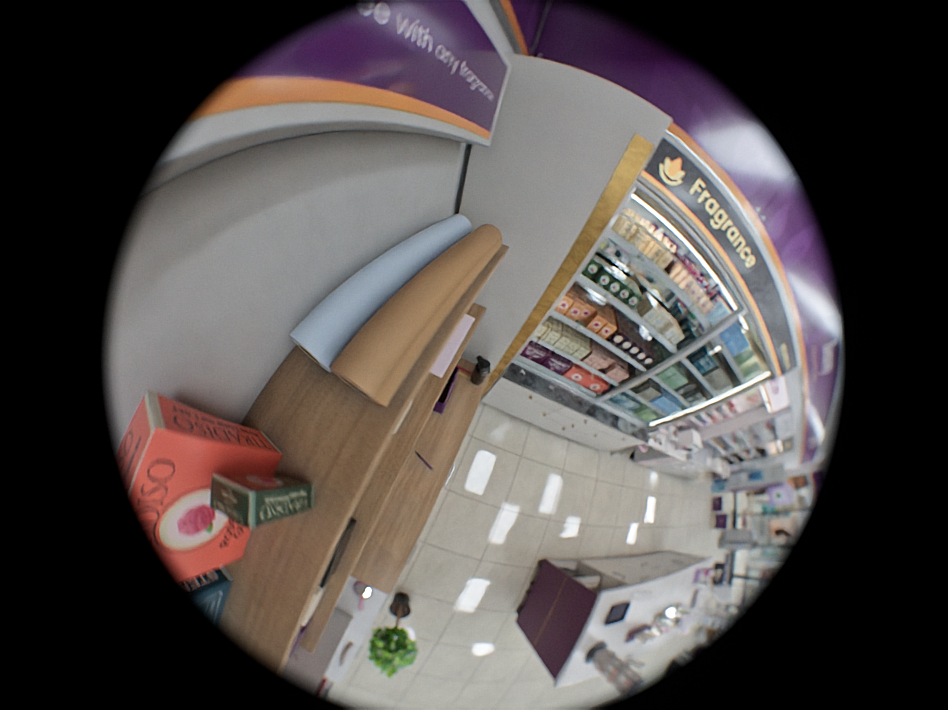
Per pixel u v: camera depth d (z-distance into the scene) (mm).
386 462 423
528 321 887
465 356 1380
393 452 442
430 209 412
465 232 426
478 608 838
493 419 1955
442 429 965
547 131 265
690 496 1673
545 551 1259
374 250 321
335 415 203
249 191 63
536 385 1348
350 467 177
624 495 1671
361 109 66
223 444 68
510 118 263
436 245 340
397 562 544
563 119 220
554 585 808
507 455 1779
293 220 135
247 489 61
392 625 575
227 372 117
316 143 89
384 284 253
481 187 478
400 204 306
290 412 183
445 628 653
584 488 1689
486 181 455
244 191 58
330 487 156
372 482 386
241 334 129
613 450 2005
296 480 138
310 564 92
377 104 71
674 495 1687
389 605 648
